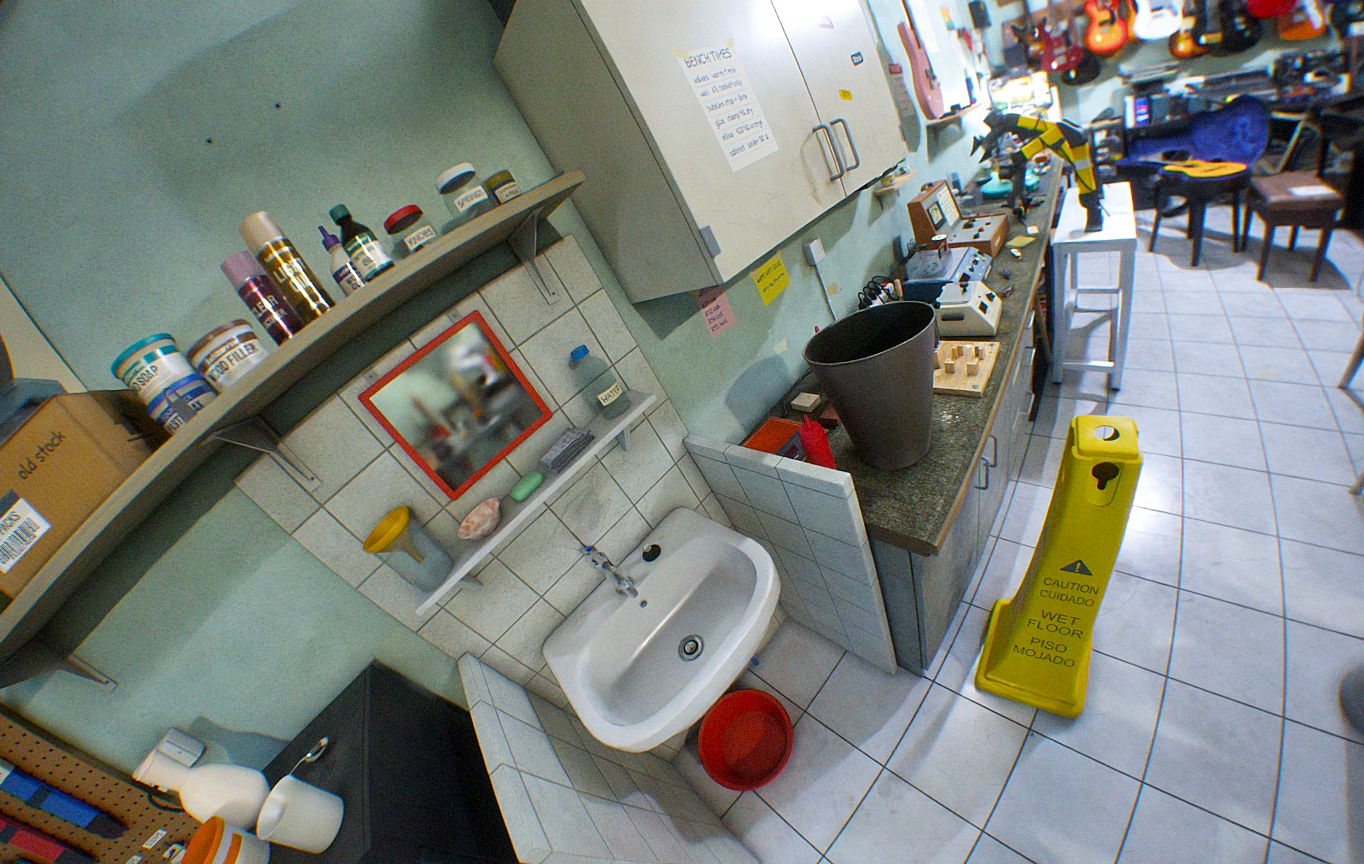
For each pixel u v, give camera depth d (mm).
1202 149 1397
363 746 431
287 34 376
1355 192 859
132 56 251
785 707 1188
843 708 1099
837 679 1183
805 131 687
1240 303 1224
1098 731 683
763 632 733
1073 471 494
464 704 746
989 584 1153
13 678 200
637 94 469
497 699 663
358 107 476
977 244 1245
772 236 669
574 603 881
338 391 545
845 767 957
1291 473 716
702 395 1031
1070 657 694
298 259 390
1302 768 338
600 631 803
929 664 986
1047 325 1871
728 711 1216
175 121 318
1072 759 675
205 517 436
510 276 691
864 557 750
